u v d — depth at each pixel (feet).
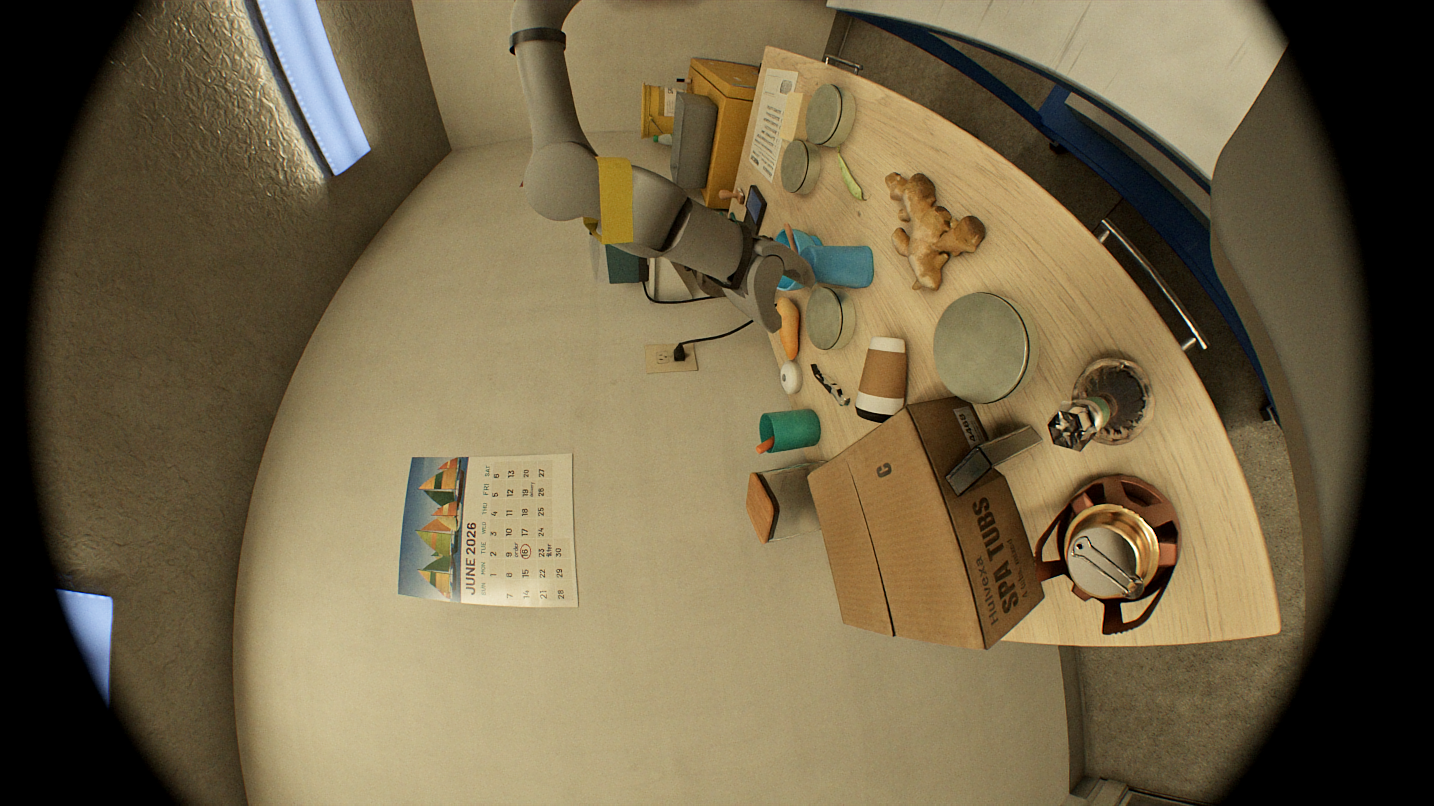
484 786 0.739
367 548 1.352
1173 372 0.250
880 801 0.836
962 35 0.491
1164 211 0.625
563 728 1.081
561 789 0.846
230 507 0.907
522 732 1.015
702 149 3.116
